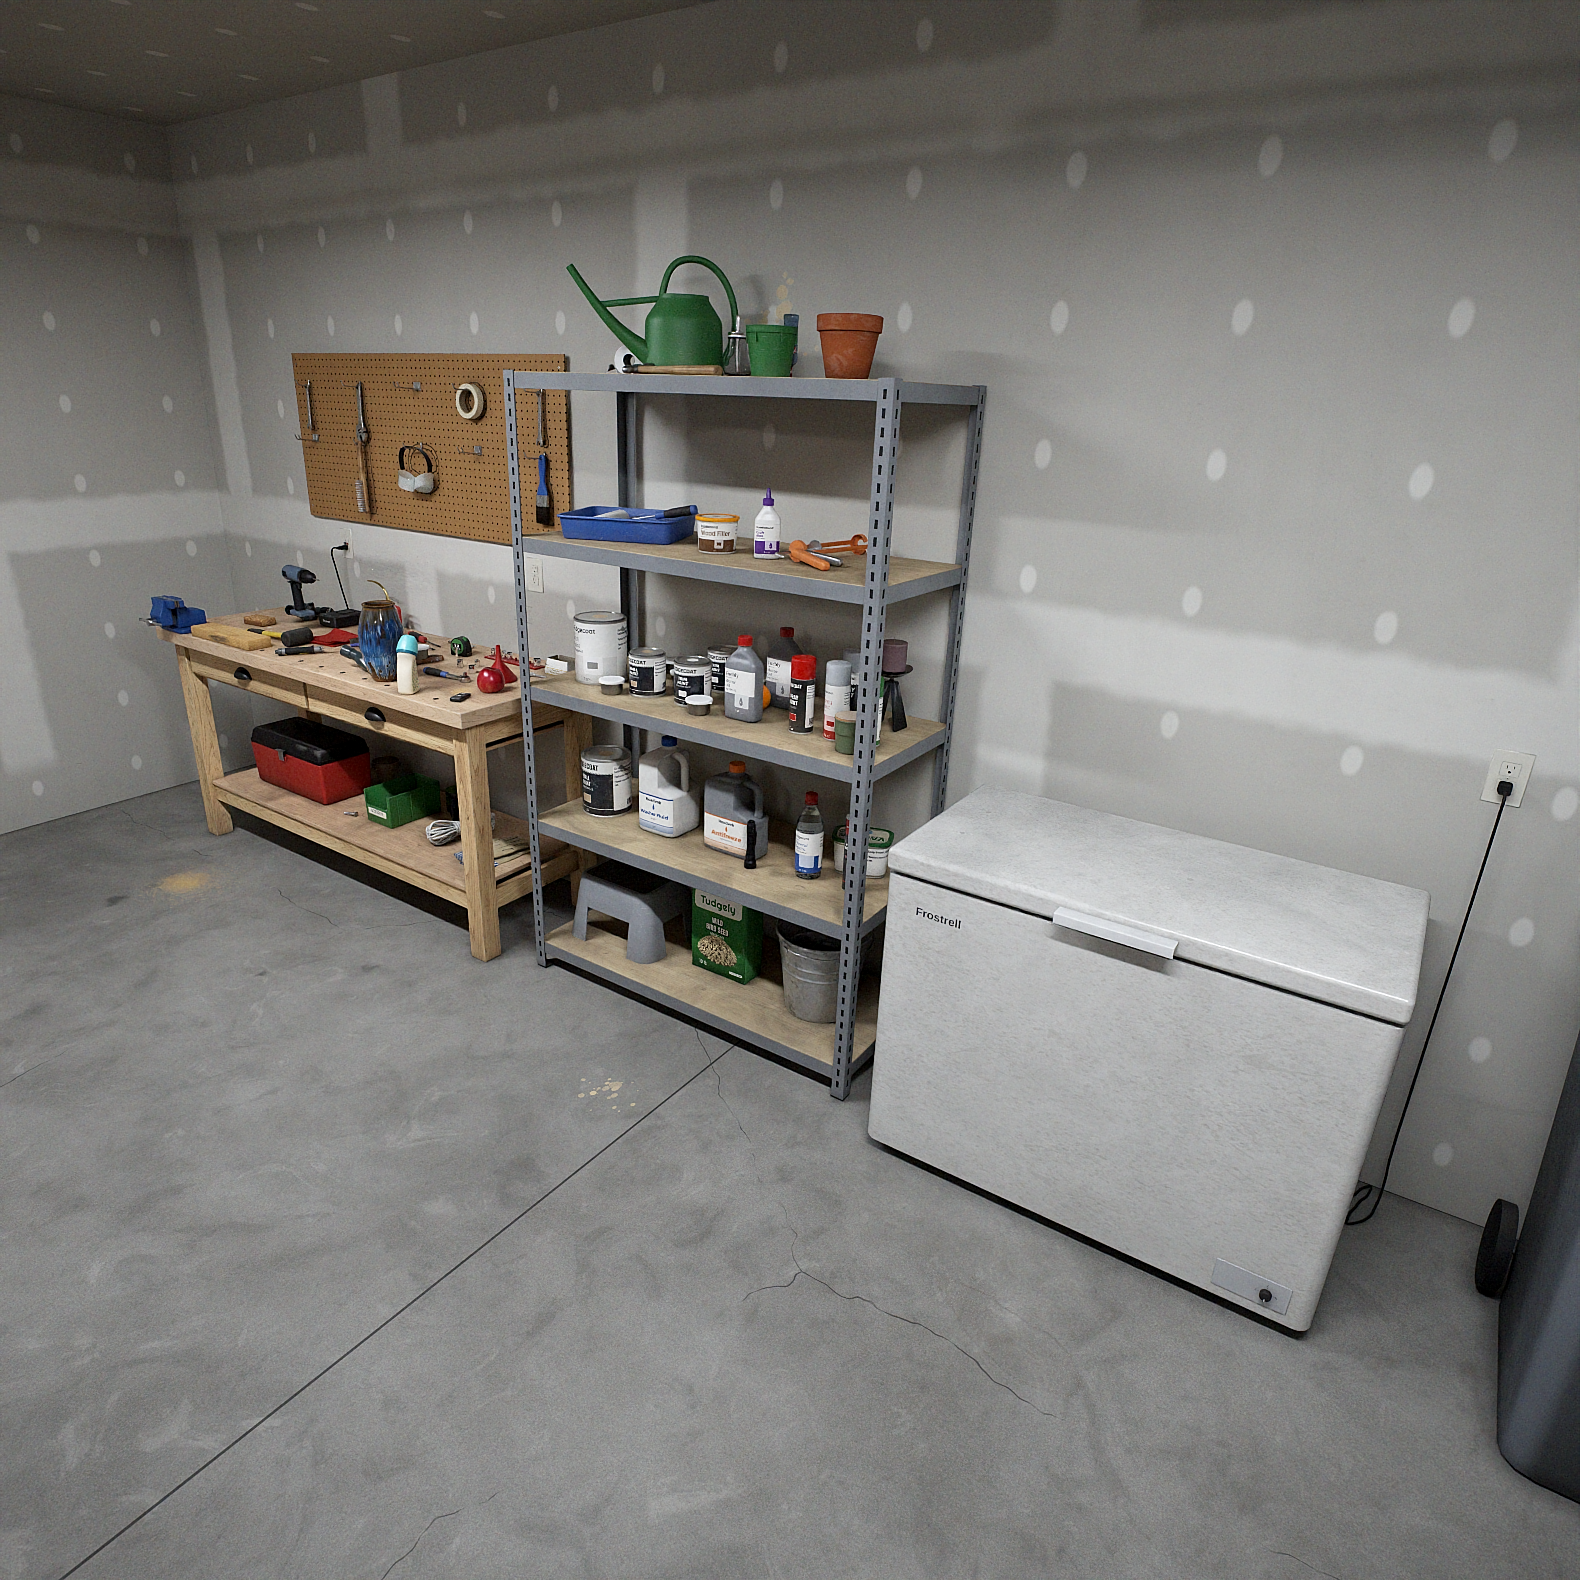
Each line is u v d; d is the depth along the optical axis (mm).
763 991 3080
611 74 2821
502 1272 2183
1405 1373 2015
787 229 2663
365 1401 1886
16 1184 2352
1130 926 2003
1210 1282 2136
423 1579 1601
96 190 3884
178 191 4094
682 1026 3066
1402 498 2075
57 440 3984
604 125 2882
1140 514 2376
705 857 2941
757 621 3085
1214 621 2352
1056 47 2187
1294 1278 2024
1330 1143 1904
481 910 3293
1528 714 2059
